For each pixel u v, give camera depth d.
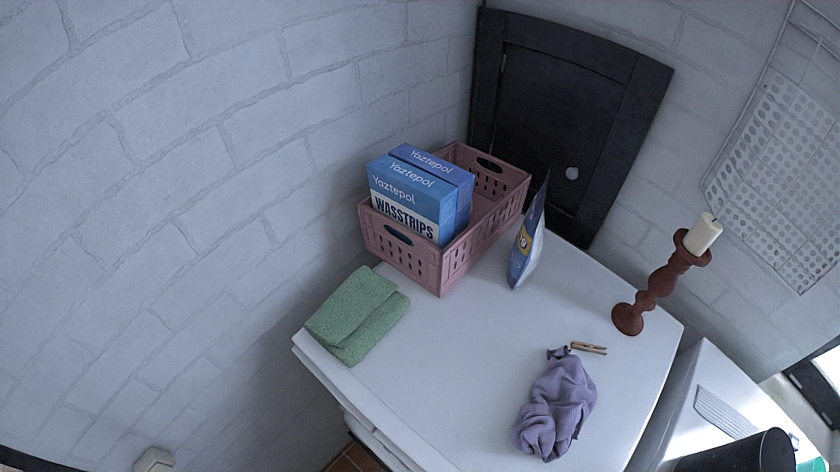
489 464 0.454
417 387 0.515
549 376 0.489
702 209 0.459
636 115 0.426
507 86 0.571
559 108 0.534
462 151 0.673
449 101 0.605
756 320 0.481
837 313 0.304
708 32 0.245
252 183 0.403
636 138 0.457
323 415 1.093
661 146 0.446
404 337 0.559
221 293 0.472
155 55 0.189
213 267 0.432
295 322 0.680
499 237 0.675
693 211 0.477
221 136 0.320
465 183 0.455
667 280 0.440
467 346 0.552
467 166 0.697
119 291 0.313
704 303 0.572
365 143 0.522
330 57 0.355
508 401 0.503
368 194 0.616
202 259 0.407
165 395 0.471
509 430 0.480
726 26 0.216
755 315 0.478
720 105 0.314
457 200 0.469
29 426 0.231
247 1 0.219
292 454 1.077
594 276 0.633
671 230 0.539
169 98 0.236
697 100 0.340
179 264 0.378
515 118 0.619
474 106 0.611
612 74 0.402
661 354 0.542
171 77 0.221
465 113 0.672
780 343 0.451
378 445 0.633
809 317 0.366
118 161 0.230
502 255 0.655
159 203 0.304
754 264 0.428
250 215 0.434
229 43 0.244
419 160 0.479
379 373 0.526
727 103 0.303
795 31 0.132
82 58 0.126
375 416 0.492
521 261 0.550
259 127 0.354
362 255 0.730
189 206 0.343
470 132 0.671
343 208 0.587
